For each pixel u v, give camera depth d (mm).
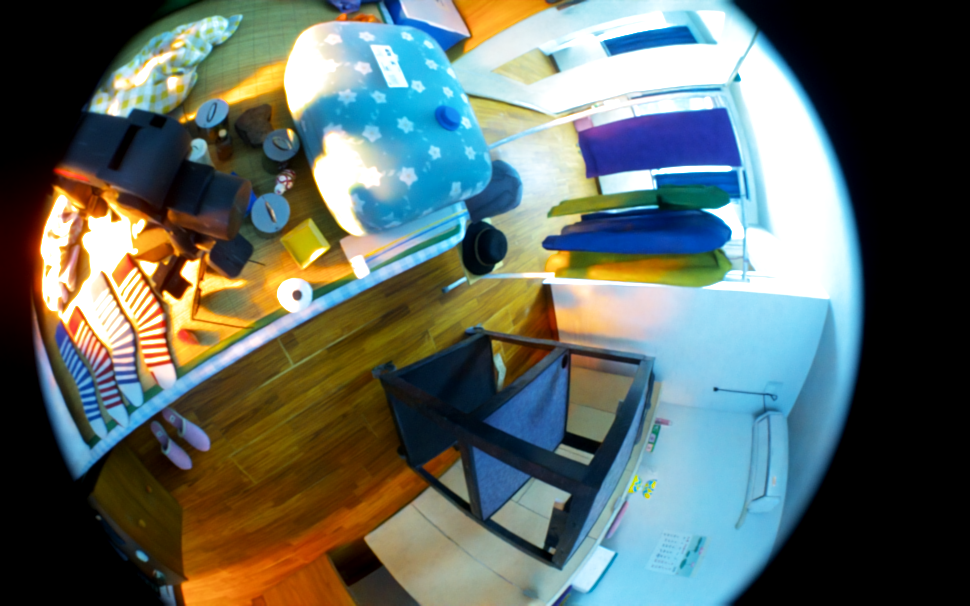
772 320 711
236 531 623
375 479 1197
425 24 628
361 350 1147
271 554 713
